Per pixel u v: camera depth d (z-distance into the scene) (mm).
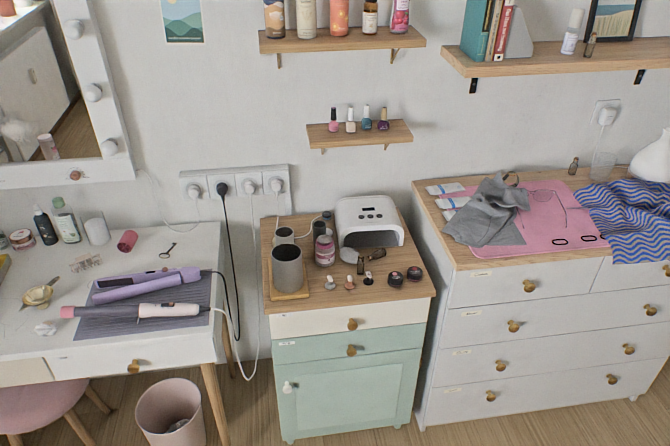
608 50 1366
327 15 1304
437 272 1466
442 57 1422
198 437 1677
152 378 2004
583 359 1665
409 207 1728
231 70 1351
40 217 1444
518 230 1402
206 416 1867
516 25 1246
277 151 1519
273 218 1625
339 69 1396
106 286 1340
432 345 1579
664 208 1441
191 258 1456
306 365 1466
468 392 1676
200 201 1583
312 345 1416
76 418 1532
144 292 1318
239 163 1523
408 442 1787
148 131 1417
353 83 1427
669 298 1536
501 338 1524
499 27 1233
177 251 1482
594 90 1564
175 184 1532
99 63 1245
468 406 1729
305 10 1188
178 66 1323
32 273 1398
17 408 1388
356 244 1507
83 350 1193
